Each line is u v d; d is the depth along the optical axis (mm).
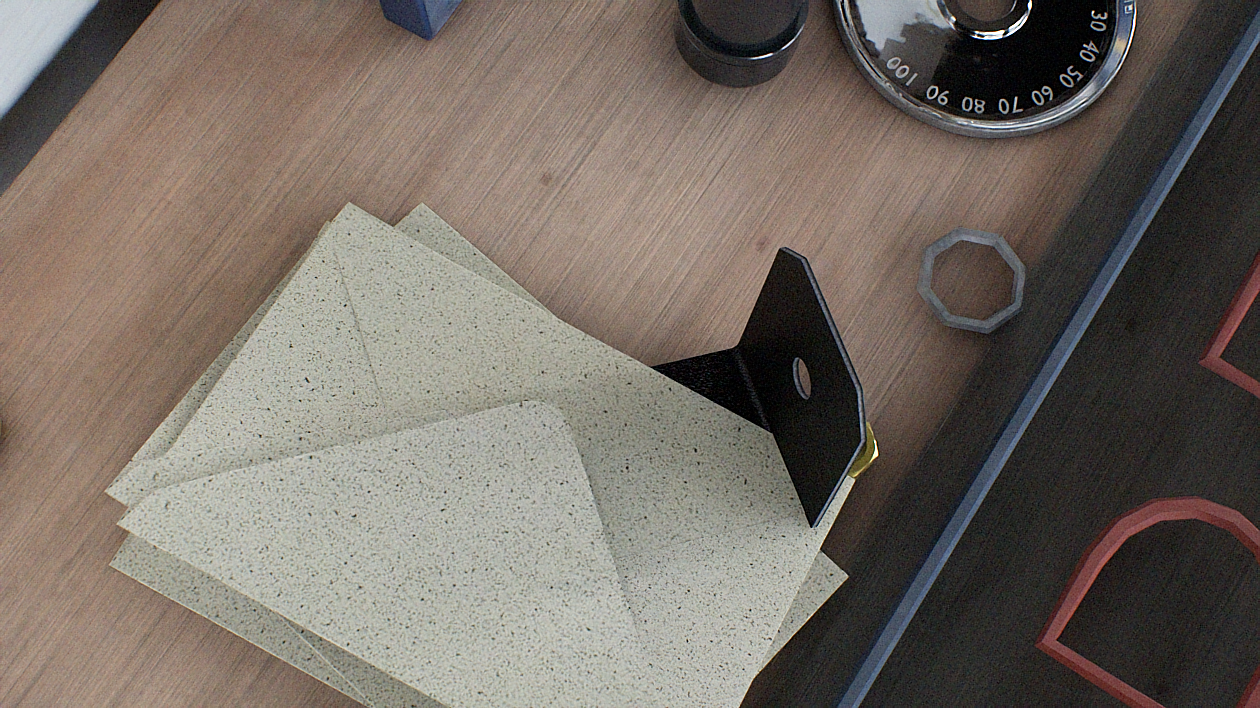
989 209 709
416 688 608
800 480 655
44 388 667
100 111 698
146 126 697
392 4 701
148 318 676
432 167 699
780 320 642
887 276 699
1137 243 695
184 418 638
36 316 674
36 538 652
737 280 694
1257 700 648
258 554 617
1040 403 676
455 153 702
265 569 616
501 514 633
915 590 652
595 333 685
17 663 639
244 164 695
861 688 641
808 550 650
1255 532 664
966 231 698
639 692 616
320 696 643
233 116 700
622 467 653
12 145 723
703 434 663
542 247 693
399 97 707
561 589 626
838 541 669
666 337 686
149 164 693
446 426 643
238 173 694
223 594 648
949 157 714
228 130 699
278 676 644
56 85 728
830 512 658
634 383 667
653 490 651
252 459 632
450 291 672
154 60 705
